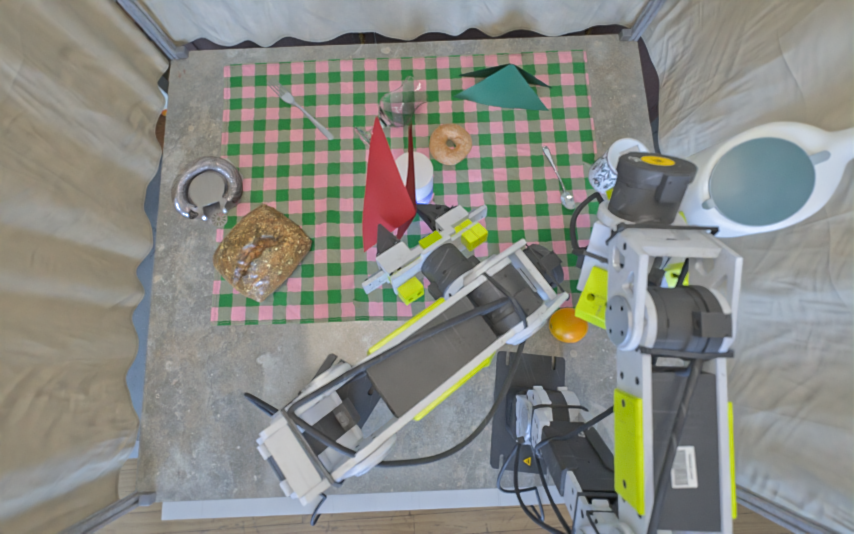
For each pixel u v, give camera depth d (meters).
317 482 0.302
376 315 0.771
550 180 0.819
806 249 0.527
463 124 0.843
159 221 0.809
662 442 0.295
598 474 0.442
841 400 0.493
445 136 0.813
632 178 0.333
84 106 0.648
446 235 0.505
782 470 0.567
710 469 0.293
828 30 0.485
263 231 0.715
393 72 0.866
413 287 0.509
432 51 0.876
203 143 0.839
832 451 0.496
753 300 0.605
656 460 0.294
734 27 0.637
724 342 0.294
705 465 0.294
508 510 1.439
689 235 0.328
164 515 0.713
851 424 0.475
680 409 0.276
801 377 0.553
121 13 0.740
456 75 0.864
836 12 0.473
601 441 0.496
